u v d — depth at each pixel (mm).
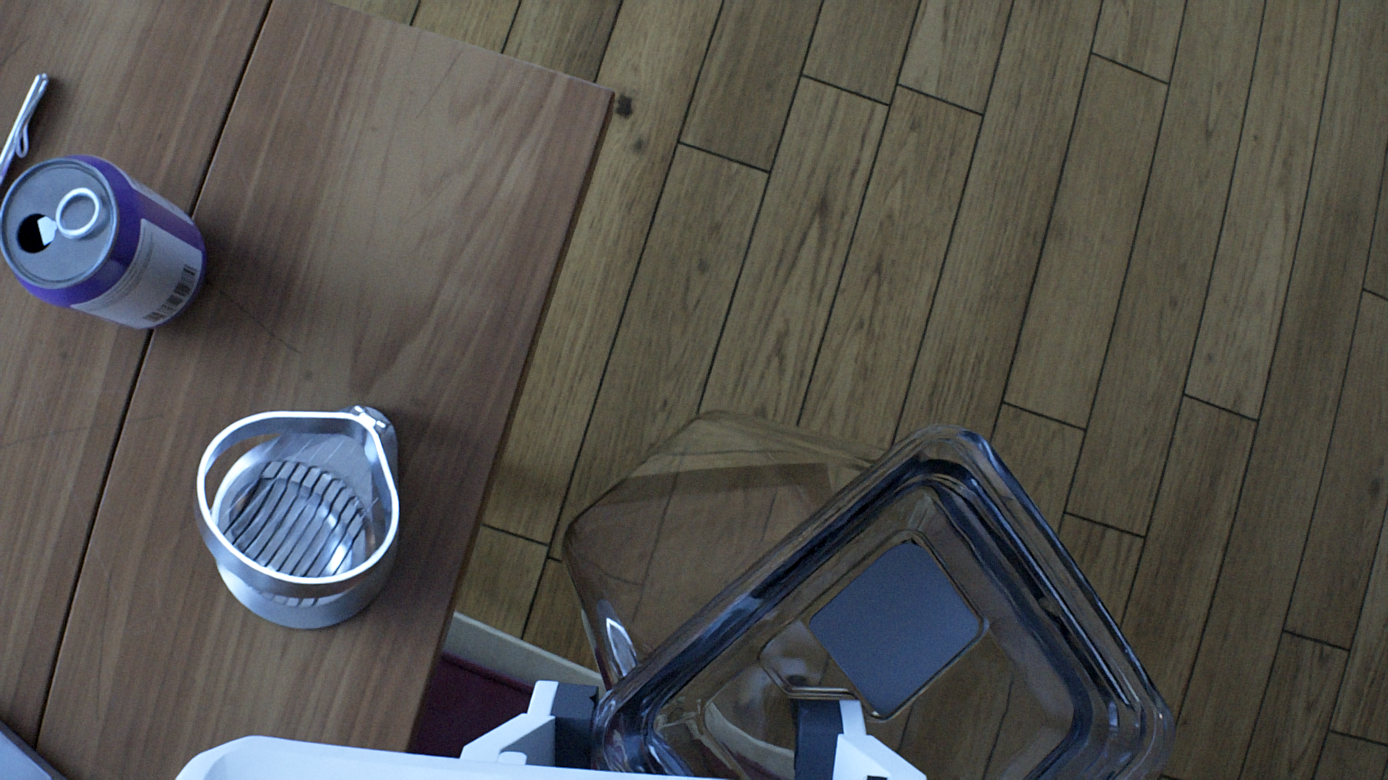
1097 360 1402
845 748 259
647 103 1372
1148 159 1426
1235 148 1439
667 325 1357
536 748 258
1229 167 1437
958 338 1387
